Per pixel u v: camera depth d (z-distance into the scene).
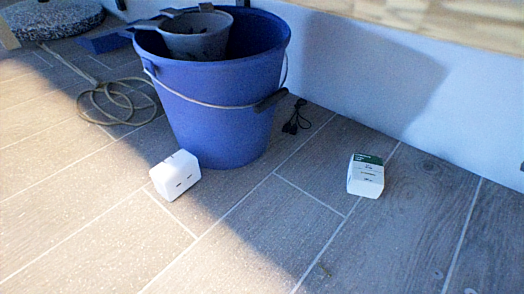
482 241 0.458
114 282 0.407
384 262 0.431
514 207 0.508
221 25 0.532
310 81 0.723
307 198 0.521
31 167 0.575
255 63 0.394
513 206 0.509
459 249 0.448
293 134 0.654
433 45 0.495
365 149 0.620
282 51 0.446
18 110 0.723
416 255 0.439
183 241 0.456
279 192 0.531
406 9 0.112
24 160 0.589
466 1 0.099
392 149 0.620
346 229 0.473
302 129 0.670
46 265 0.425
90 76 0.825
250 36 0.580
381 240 0.458
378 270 0.422
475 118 0.514
